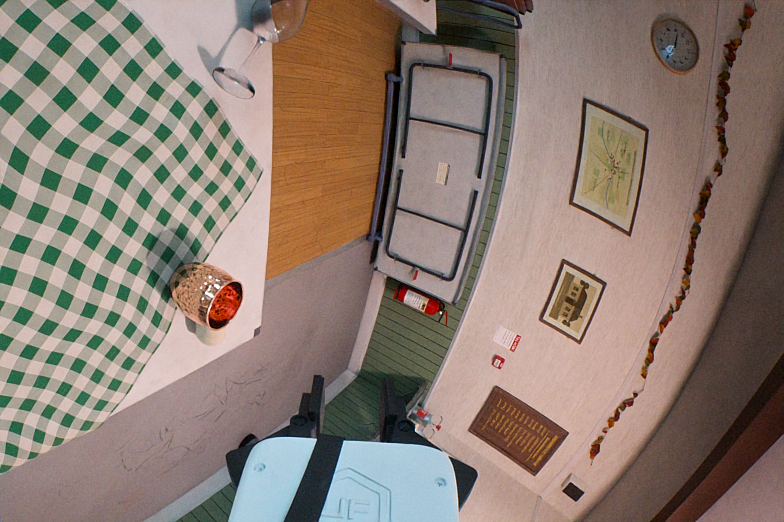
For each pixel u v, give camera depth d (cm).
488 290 206.9
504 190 168.9
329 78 158.4
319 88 157.7
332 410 317.9
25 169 38.8
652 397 86.0
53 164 40.4
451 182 190.2
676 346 63.4
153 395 188.0
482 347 223.8
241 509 14.1
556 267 152.5
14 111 34.8
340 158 193.2
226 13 41.9
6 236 41.2
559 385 167.0
